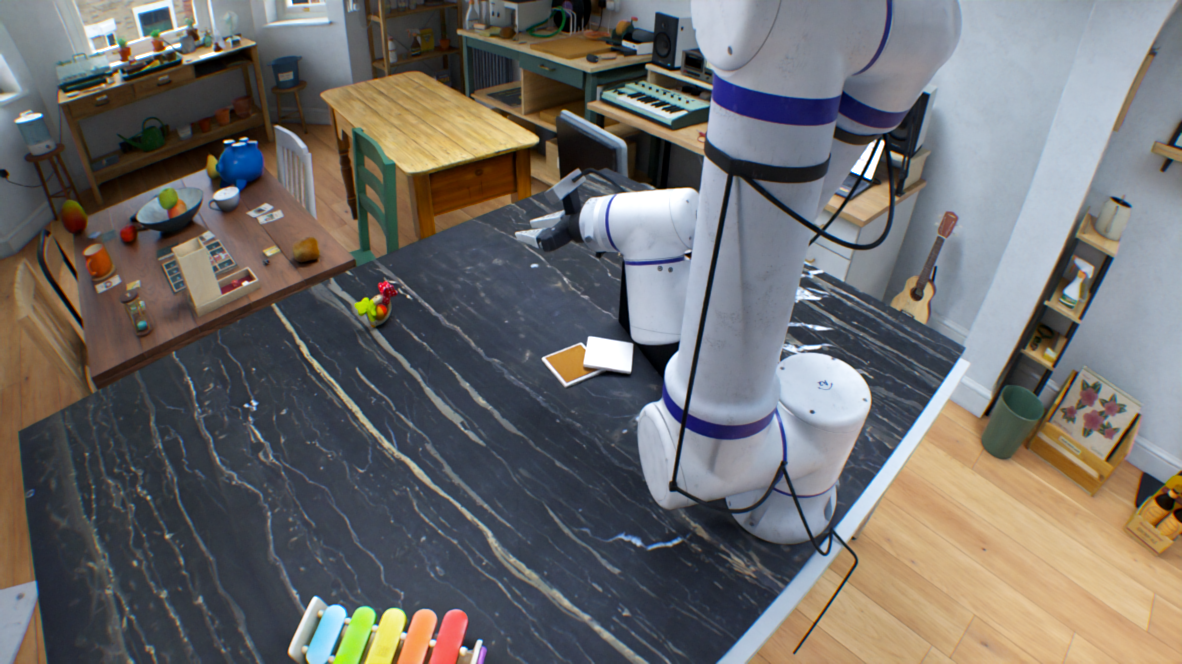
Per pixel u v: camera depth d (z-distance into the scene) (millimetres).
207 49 3973
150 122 4095
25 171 3286
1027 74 1964
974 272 2506
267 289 1664
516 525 1016
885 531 1958
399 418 1191
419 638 791
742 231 624
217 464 1066
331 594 889
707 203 645
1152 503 1789
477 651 771
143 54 3849
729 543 1000
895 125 643
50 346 1331
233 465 1068
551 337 1401
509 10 3518
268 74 4576
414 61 4414
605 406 1240
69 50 3403
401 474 1085
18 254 3182
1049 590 1728
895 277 2841
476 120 2639
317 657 751
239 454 1090
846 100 619
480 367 1315
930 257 2472
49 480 982
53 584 819
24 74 3255
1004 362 2222
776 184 584
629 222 985
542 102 3590
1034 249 1955
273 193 2141
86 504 952
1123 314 2017
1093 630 1595
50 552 864
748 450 813
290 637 822
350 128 2845
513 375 1300
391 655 768
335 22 4171
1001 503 2033
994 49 2022
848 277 2330
